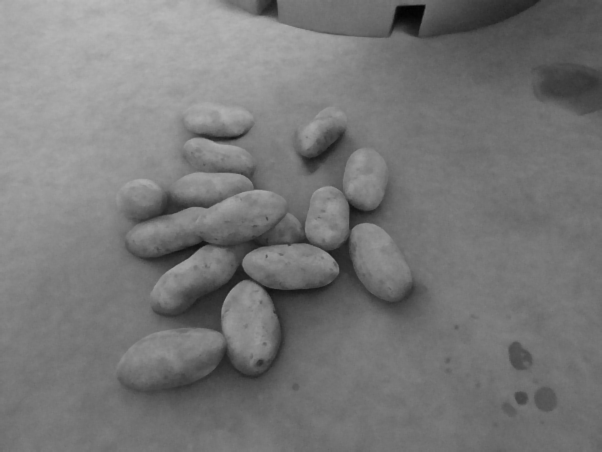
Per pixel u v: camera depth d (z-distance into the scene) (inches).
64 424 15.25
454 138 24.18
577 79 27.31
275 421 15.03
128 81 28.75
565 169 22.40
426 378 15.82
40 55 31.04
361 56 29.89
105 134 25.28
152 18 34.39
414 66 28.91
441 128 24.77
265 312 15.76
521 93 26.69
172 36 32.44
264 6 34.50
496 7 30.62
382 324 17.21
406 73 28.41
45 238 20.48
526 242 19.54
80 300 18.30
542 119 25.03
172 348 14.62
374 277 16.44
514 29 31.58
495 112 25.56
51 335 17.32
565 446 14.53
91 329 17.43
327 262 16.89
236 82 28.32
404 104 26.30
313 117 25.78
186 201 19.65
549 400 15.28
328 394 15.56
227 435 14.78
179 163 23.53
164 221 18.39
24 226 20.99
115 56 30.85
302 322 17.35
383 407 15.22
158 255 18.60
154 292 16.52
